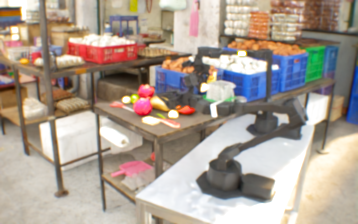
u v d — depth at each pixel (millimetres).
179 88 2030
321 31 4286
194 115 1797
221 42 3230
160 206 1058
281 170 1298
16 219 2039
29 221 2029
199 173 1271
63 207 2202
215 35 3185
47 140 2804
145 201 1087
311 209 2219
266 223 966
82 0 4359
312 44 2558
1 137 3358
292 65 2344
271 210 1031
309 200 2331
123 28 4941
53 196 2328
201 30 3292
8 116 3137
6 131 3528
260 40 2802
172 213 1045
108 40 2762
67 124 2866
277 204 1064
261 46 2500
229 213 1017
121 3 5011
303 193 2426
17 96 2804
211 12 3154
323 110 3039
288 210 1996
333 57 4062
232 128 1755
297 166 1331
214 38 3201
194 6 3284
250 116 1956
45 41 1988
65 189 2429
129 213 2170
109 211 2183
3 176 2570
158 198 1096
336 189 2473
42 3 1911
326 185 2535
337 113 4121
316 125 3913
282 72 2291
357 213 2156
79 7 4443
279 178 1234
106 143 3002
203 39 3301
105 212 2170
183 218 1025
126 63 2753
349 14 7488
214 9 3121
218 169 1136
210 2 3134
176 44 3579
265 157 1414
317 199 2341
